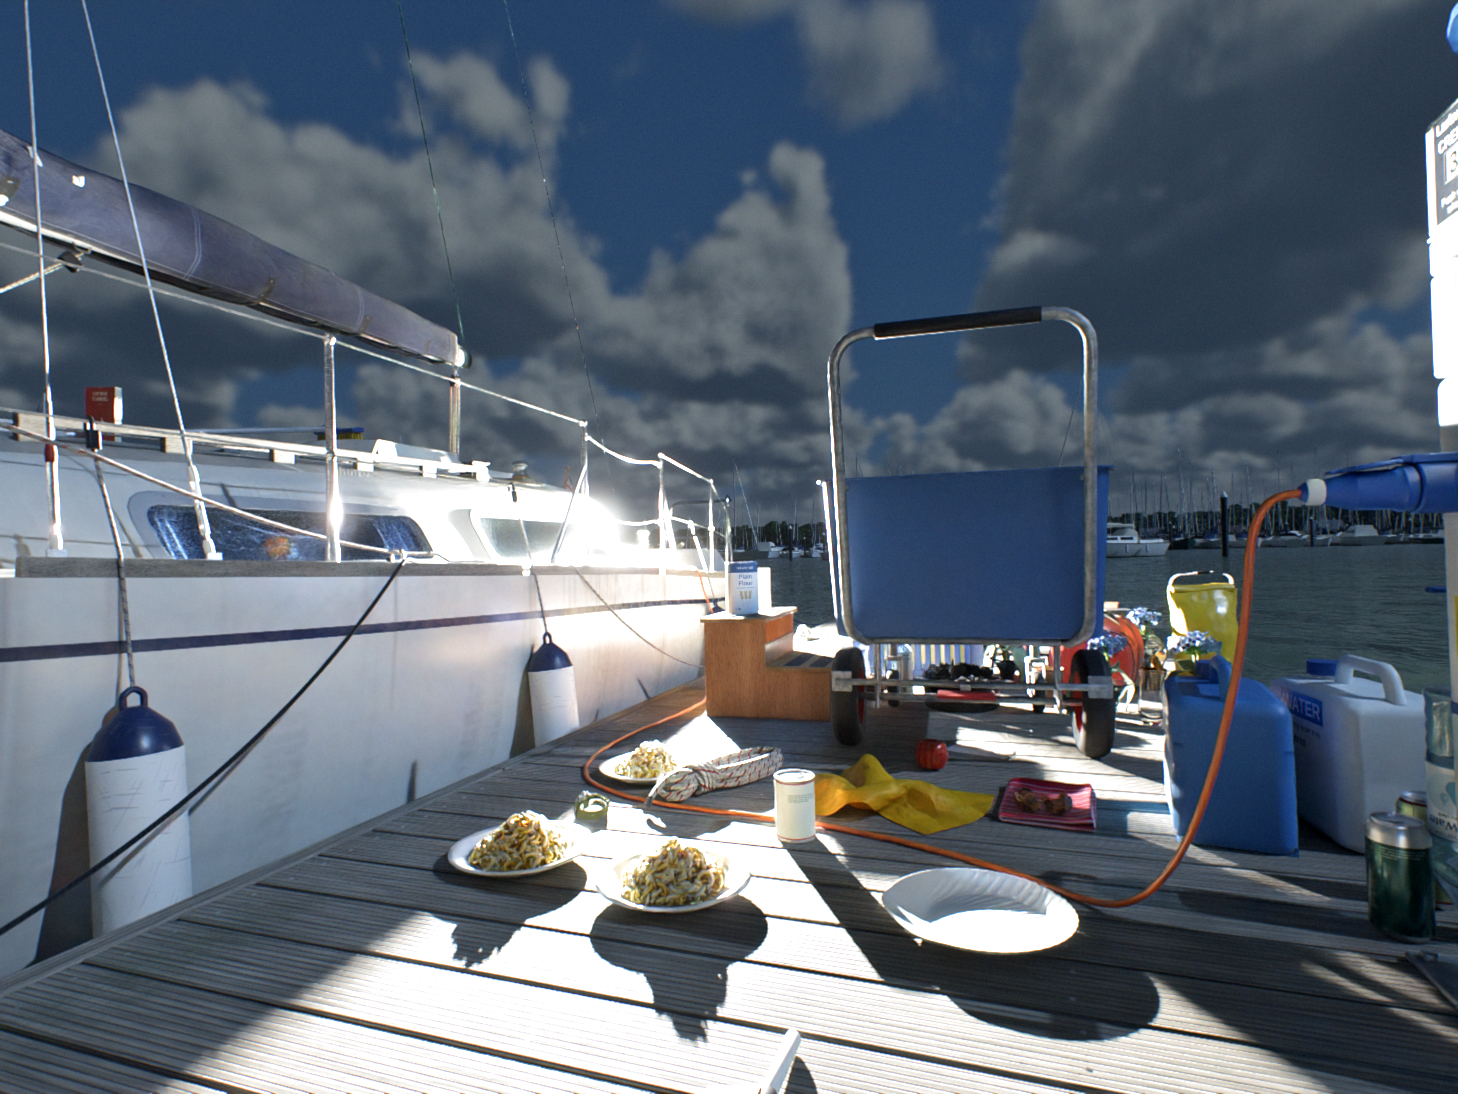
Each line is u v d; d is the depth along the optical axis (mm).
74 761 1439
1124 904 1064
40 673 1383
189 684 1598
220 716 1658
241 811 1733
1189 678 1515
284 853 1864
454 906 1161
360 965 1000
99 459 1516
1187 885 1173
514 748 2584
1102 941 1013
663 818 1525
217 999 931
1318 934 1020
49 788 1413
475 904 1166
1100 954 981
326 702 1878
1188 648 2320
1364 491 872
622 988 929
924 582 1757
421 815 1581
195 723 1614
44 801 1411
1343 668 1408
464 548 2887
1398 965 943
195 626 1602
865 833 1395
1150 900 1126
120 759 1394
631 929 1074
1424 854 987
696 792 1651
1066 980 924
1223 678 1320
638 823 1500
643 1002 900
